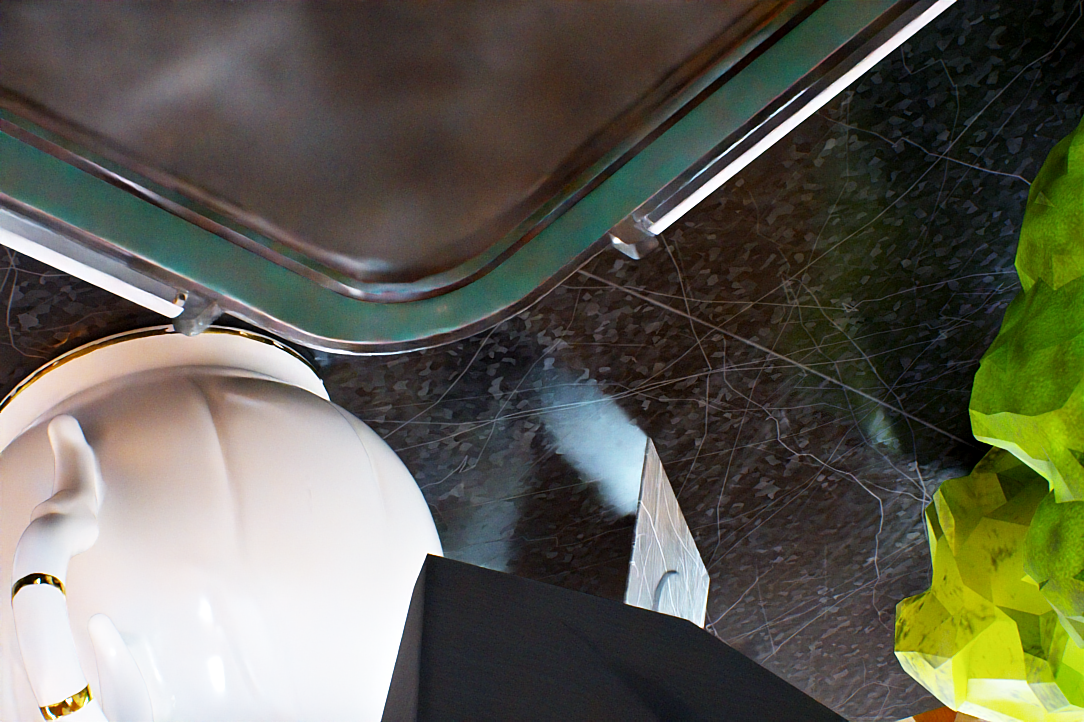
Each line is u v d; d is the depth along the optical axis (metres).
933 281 0.424
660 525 0.446
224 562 0.334
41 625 0.294
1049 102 0.391
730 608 0.504
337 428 0.359
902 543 0.502
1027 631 0.429
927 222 0.409
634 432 0.437
